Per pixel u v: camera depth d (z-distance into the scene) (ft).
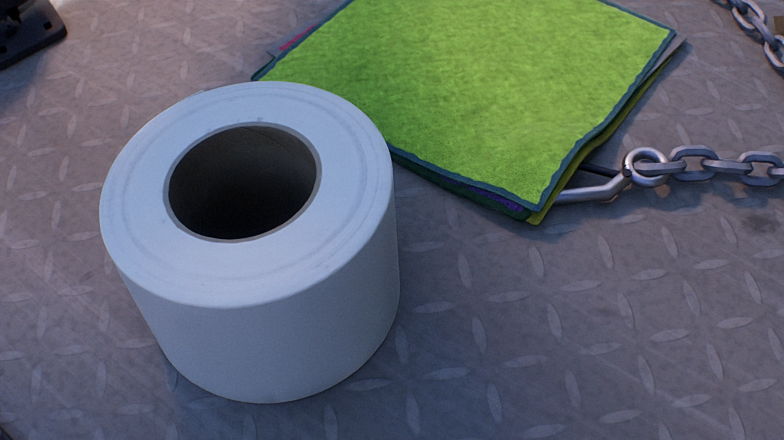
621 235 1.664
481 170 1.723
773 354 1.464
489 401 1.445
